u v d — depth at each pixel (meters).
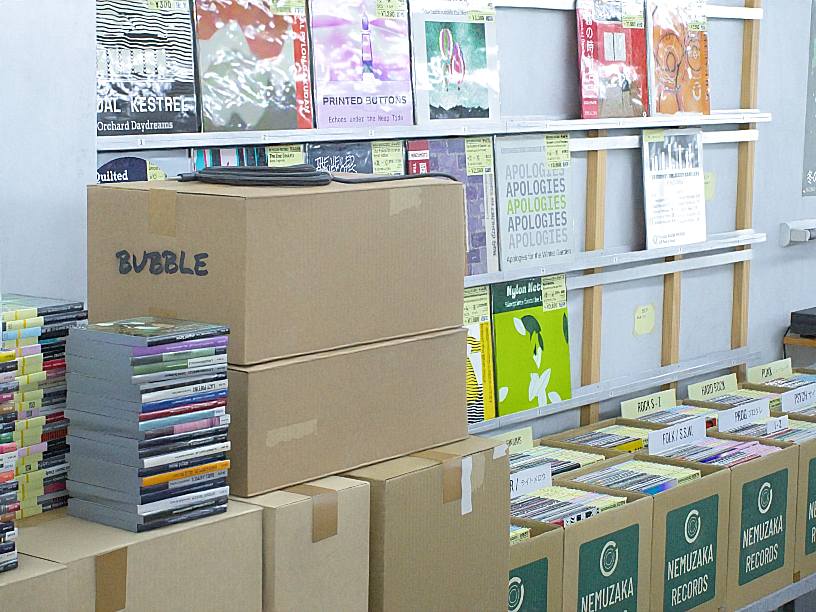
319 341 2.548
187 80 3.508
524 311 4.512
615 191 4.885
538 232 4.505
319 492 2.472
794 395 5.017
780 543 4.464
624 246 4.881
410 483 2.609
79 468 2.312
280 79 3.715
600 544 3.789
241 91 3.625
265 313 2.455
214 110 3.565
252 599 2.395
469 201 4.274
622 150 4.894
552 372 4.611
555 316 4.620
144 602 2.240
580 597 3.746
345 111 3.877
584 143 4.680
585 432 4.668
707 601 4.188
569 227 4.614
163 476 2.268
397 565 2.600
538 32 4.531
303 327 2.519
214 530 2.326
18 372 2.279
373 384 2.626
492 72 4.298
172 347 2.263
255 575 2.395
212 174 2.607
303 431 2.512
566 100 4.658
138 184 2.590
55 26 2.695
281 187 2.575
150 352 2.239
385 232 2.641
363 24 3.922
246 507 2.389
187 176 2.612
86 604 2.165
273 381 2.455
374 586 2.586
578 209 4.749
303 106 3.771
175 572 2.278
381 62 3.971
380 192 2.625
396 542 2.593
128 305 2.548
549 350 4.600
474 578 2.771
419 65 4.078
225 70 3.589
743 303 5.456
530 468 4.245
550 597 3.655
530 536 3.700
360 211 2.593
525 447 4.448
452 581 2.720
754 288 5.571
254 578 2.394
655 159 4.944
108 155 3.389
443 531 2.688
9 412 2.050
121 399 2.255
